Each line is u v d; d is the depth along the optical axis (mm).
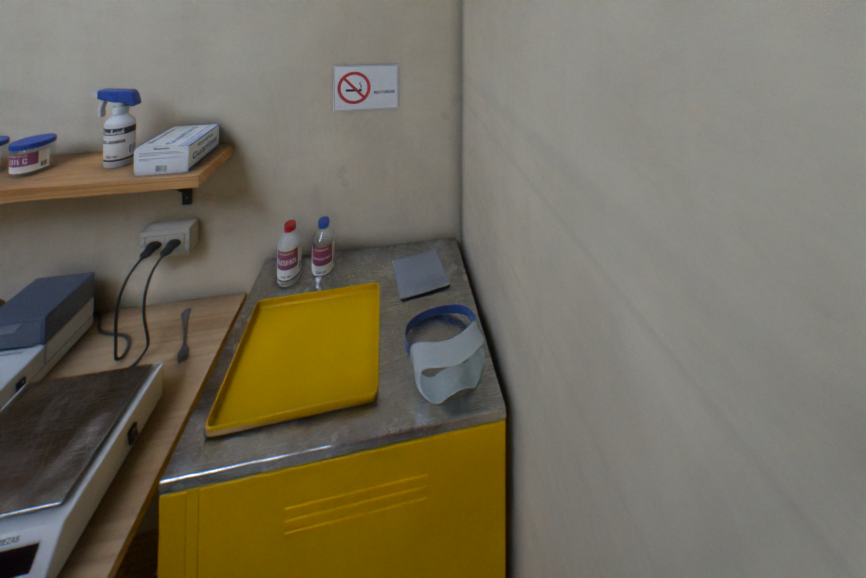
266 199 849
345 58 889
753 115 194
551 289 427
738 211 202
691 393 232
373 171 896
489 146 687
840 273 157
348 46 891
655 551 261
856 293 151
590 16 350
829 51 161
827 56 162
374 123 899
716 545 214
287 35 866
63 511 428
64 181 651
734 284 204
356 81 889
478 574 519
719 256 213
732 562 204
